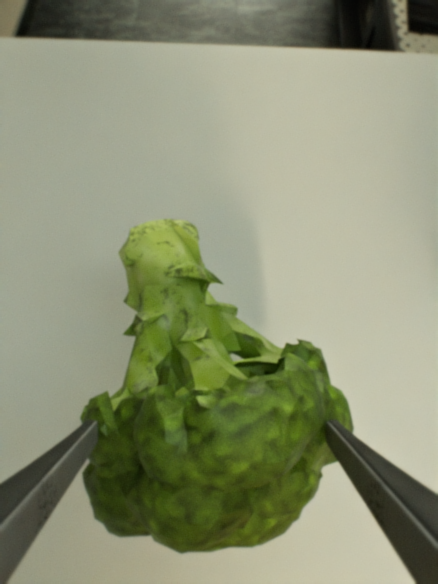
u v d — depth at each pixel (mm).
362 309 350
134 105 434
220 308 227
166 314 214
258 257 367
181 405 153
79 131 420
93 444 160
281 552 283
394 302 352
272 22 1640
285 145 415
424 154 412
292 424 143
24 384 324
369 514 292
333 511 292
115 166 404
